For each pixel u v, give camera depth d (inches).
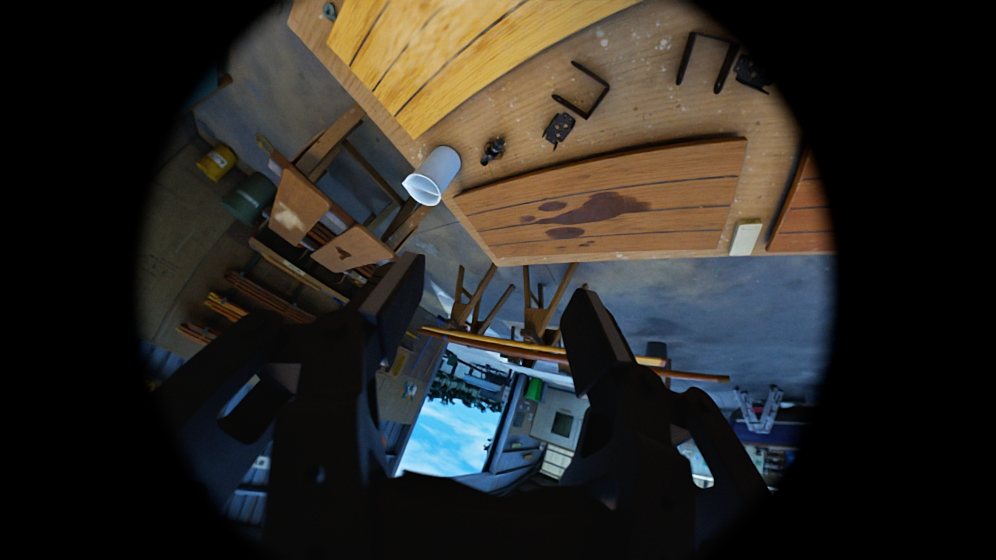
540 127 13.43
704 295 57.36
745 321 58.05
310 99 42.98
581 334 2.94
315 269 118.99
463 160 17.91
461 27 8.38
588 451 1.97
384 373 154.37
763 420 85.47
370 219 81.15
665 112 9.59
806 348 52.67
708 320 66.56
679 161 10.43
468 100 13.21
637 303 75.24
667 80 8.21
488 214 20.79
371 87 12.46
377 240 37.27
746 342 67.36
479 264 90.91
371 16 8.32
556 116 11.93
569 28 7.24
